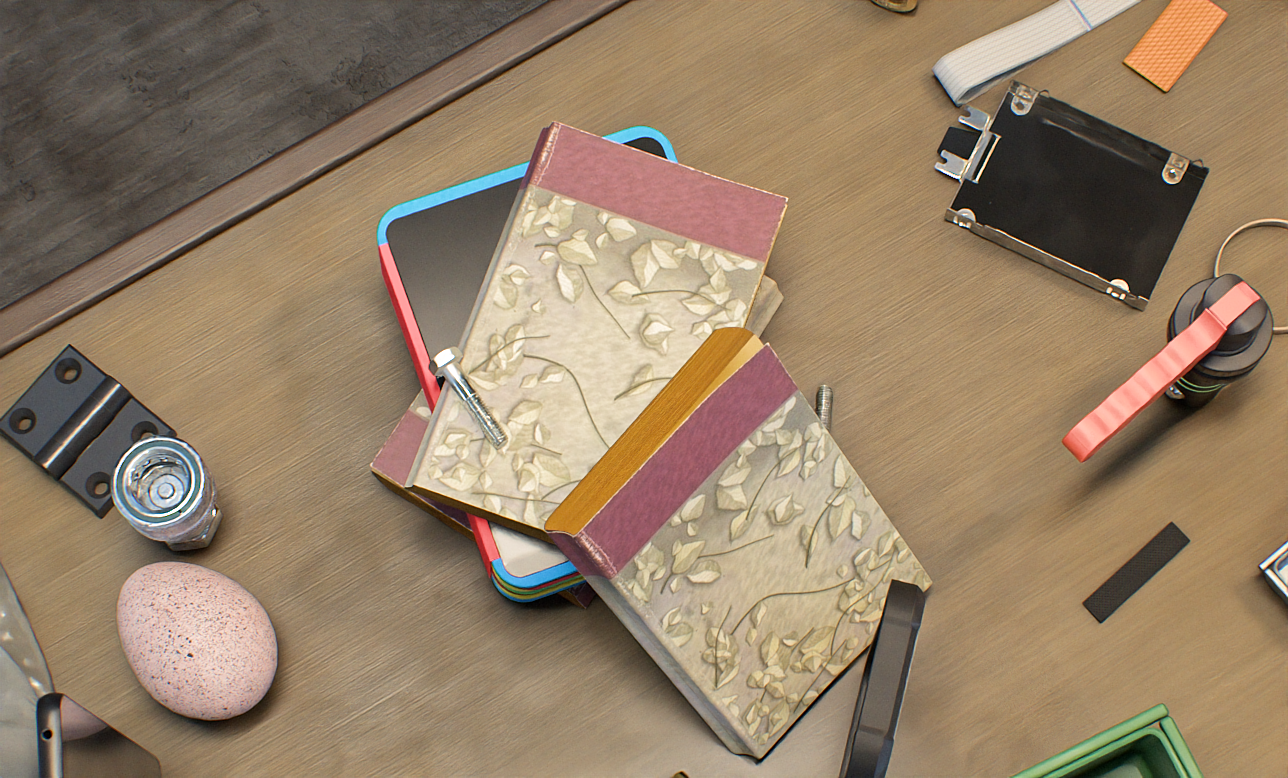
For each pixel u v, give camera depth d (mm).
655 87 1166
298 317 1135
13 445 1120
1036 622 1090
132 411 1115
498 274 1047
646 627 998
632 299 1046
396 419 1121
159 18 2060
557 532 958
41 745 911
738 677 1036
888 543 1053
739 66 1168
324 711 1083
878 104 1162
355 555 1103
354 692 1085
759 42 1172
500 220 1072
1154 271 1134
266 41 2052
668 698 1083
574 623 1093
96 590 1100
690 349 1039
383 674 1087
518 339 1040
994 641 1088
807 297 1135
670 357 1038
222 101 2037
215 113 2034
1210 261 1137
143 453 1048
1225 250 1139
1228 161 1151
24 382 1128
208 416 1122
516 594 1059
